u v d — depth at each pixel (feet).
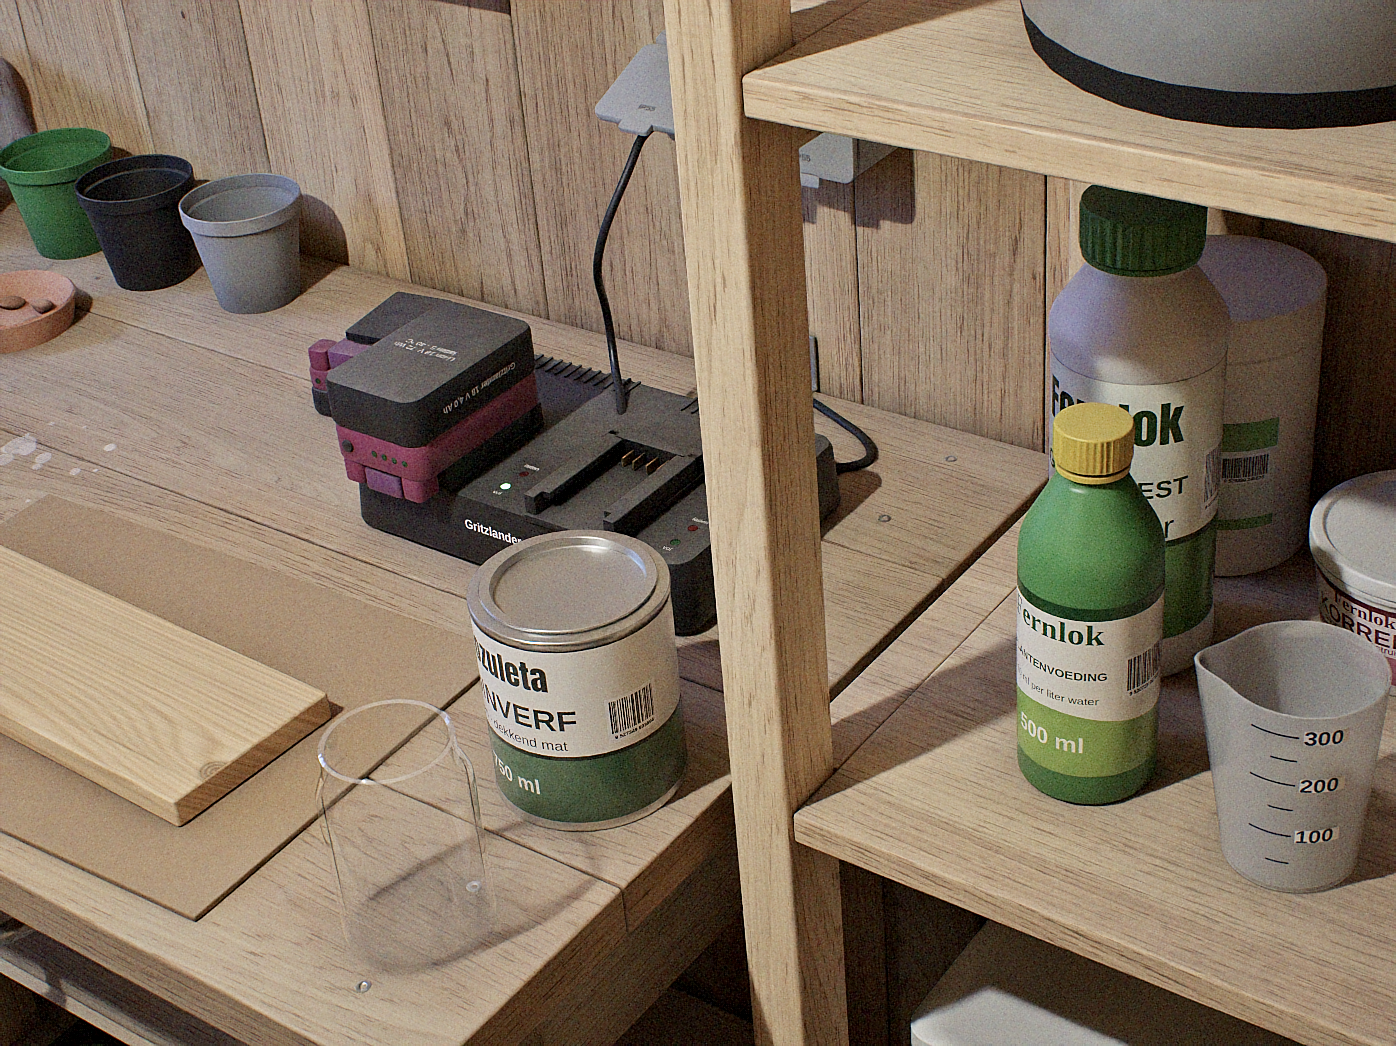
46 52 5.929
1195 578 3.667
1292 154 2.517
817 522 3.348
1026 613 3.362
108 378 5.149
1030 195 4.276
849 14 3.028
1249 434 3.829
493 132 5.067
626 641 3.461
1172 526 3.583
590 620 3.486
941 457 4.556
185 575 4.369
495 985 3.339
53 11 5.825
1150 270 3.384
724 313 3.069
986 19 2.970
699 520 4.111
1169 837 3.408
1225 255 3.925
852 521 4.373
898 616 4.082
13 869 3.659
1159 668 3.418
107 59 5.787
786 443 3.210
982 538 4.286
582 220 5.034
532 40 4.857
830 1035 3.870
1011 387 4.531
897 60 2.866
